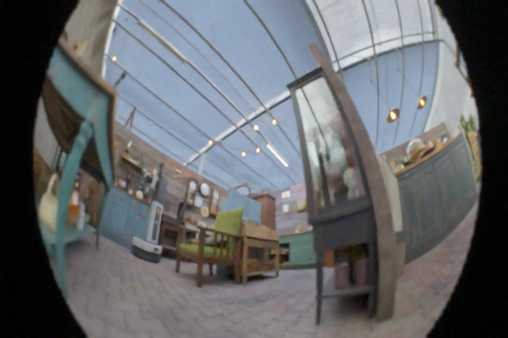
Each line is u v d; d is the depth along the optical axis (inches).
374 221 20.93
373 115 112.76
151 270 42.22
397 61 60.19
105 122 14.99
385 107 100.73
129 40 56.65
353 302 22.19
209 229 55.85
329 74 37.78
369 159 22.93
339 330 13.17
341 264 23.51
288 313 26.30
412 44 36.66
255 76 98.99
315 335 14.14
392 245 14.28
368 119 118.07
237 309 29.19
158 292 24.95
